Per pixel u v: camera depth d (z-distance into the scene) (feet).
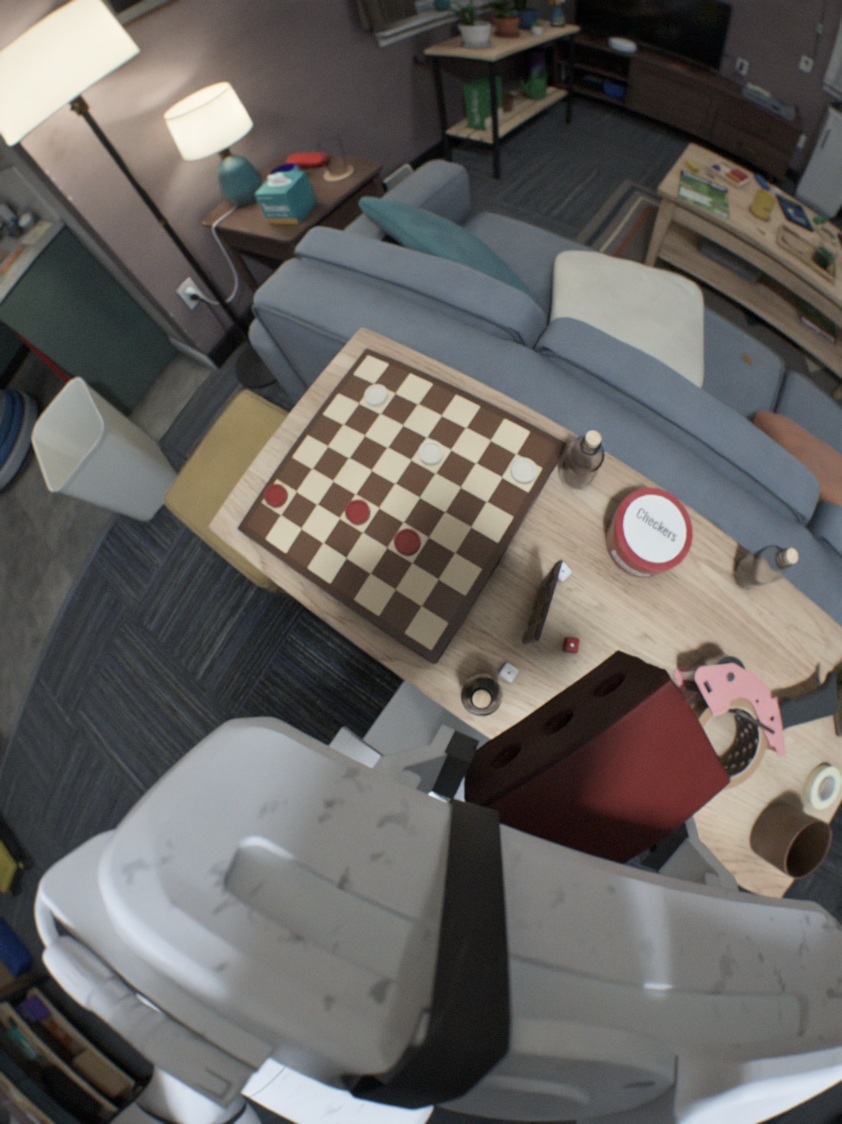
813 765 1.287
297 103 3.614
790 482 1.785
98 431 4.847
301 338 2.764
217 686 4.767
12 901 4.468
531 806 0.409
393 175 5.711
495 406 1.745
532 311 2.197
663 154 5.755
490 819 0.338
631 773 0.398
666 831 0.389
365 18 2.876
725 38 2.934
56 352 4.165
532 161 5.958
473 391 1.816
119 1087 2.712
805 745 1.316
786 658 1.410
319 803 0.311
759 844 1.193
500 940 0.203
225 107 2.516
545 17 4.613
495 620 1.617
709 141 5.237
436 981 0.164
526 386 2.217
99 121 2.119
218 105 2.451
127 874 0.195
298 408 1.917
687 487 1.995
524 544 1.659
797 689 1.374
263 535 1.768
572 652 1.509
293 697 4.627
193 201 3.689
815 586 1.785
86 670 5.070
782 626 1.438
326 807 0.309
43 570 5.530
